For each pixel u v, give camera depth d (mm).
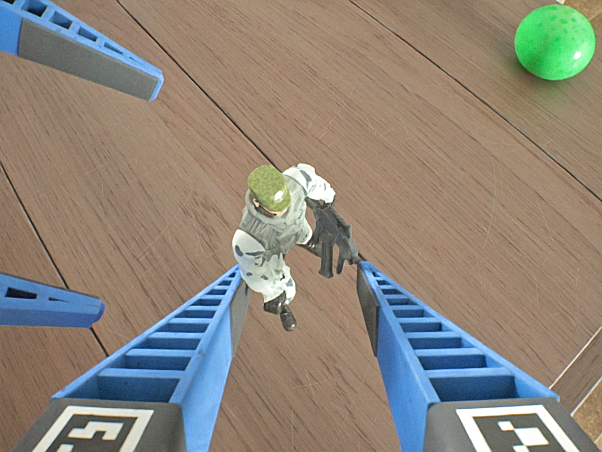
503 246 315
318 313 297
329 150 352
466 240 317
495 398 90
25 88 391
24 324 108
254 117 368
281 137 358
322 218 182
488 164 344
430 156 348
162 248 319
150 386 89
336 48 400
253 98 377
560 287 301
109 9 434
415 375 89
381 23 415
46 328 295
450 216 326
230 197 336
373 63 391
